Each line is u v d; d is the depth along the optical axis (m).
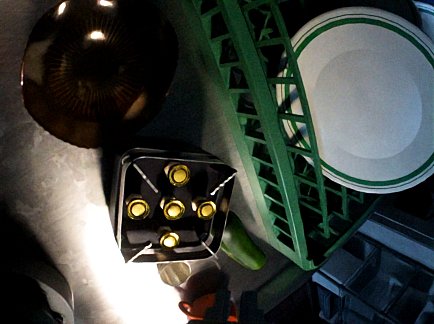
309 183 0.369
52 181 0.264
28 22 0.204
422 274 1.181
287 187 0.307
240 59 0.248
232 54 0.331
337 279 1.507
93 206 0.295
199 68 0.316
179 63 0.303
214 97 0.335
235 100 0.314
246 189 0.394
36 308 0.202
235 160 0.372
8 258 0.232
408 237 1.227
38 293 0.227
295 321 2.318
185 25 0.293
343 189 0.381
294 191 0.314
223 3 0.217
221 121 0.348
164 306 0.381
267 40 0.290
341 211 0.459
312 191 0.469
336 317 1.961
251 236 0.424
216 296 0.166
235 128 0.341
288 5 0.334
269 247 0.453
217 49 0.287
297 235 0.341
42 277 0.241
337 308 1.966
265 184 0.368
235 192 0.386
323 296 1.761
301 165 0.437
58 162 0.264
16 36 0.202
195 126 0.333
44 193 0.262
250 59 0.243
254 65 0.247
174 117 0.317
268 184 0.370
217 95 0.336
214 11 0.240
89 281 0.311
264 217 0.410
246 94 0.355
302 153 0.350
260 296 0.464
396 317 1.024
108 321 0.339
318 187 0.353
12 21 0.193
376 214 1.520
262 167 0.358
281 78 0.308
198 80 0.319
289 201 0.315
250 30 0.306
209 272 0.403
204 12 0.268
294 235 0.343
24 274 0.222
